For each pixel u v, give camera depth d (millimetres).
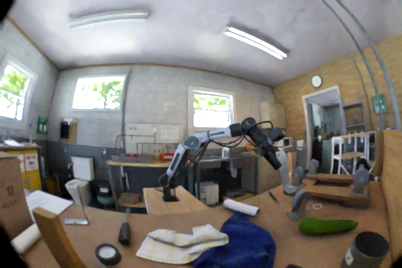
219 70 2712
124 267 92
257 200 515
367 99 968
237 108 2851
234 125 556
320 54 1561
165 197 622
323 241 123
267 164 2254
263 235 235
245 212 393
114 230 211
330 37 1037
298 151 2641
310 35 1206
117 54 1664
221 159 1914
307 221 199
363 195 150
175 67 2418
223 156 1993
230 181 2529
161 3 911
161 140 2131
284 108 3123
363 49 782
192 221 368
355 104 1109
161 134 2144
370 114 928
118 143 1837
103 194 1306
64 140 1278
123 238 172
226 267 131
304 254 116
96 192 1463
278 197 500
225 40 1729
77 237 98
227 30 1450
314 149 3447
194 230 307
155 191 741
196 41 1745
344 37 859
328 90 1851
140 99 2088
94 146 1619
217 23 1359
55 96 1197
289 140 2742
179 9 1063
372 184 188
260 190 2118
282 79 2936
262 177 2164
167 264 144
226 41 1753
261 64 2371
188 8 1065
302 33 1233
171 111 2291
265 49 1767
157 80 2248
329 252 79
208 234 255
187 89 2461
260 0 873
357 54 963
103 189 1377
